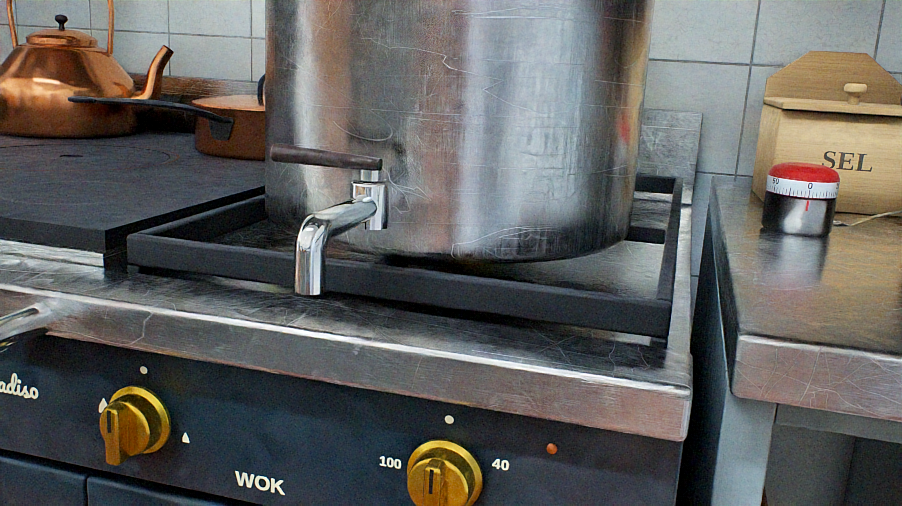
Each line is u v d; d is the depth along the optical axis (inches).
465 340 20.00
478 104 21.99
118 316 21.60
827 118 34.38
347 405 20.94
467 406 20.01
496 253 23.09
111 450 21.47
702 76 44.54
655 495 19.15
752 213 33.66
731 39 43.75
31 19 55.52
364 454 21.11
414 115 22.13
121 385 22.81
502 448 19.99
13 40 46.69
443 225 22.74
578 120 23.09
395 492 21.09
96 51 46.31
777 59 43.34
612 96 23.78
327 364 20.16
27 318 21.44
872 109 33.66
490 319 23.19
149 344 21.52
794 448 46.62
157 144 44.84
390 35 21.80
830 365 18.01
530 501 20.08
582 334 22.36
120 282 23.13
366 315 21.45
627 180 25.69
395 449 20.82
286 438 21.67
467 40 21.58
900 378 17.67
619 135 24.49
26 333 21.32
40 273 23.56
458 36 21.54
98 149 41.83
